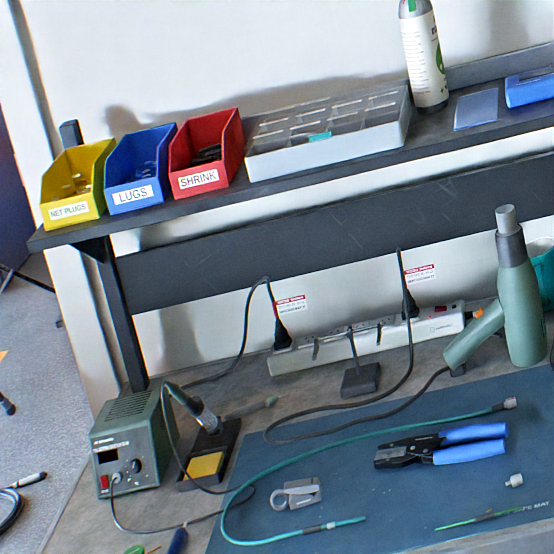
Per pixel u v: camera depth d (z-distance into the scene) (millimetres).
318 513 1936
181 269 2367
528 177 2328
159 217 2101
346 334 2219
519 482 1874
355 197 2407
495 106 2163
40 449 4424
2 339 5352
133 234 2419
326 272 2452
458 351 2188
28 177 2364
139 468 2095
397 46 2320
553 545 1783
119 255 2431
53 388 4825
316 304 2471
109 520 2060
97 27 2297
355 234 2354
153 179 2112
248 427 2221
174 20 2296
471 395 2137
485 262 2453
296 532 1892
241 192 2091
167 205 2109
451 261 2451
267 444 2150
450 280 2463
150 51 2313
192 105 2345
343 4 2295
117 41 2306
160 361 2500
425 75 2191
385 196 2333
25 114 2327
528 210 2348
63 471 4252
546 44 2282
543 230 2436
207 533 1963
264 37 2310
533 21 2312
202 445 2176
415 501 1905
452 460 1962
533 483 1876
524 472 1906
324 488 1993
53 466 4297
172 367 2505
